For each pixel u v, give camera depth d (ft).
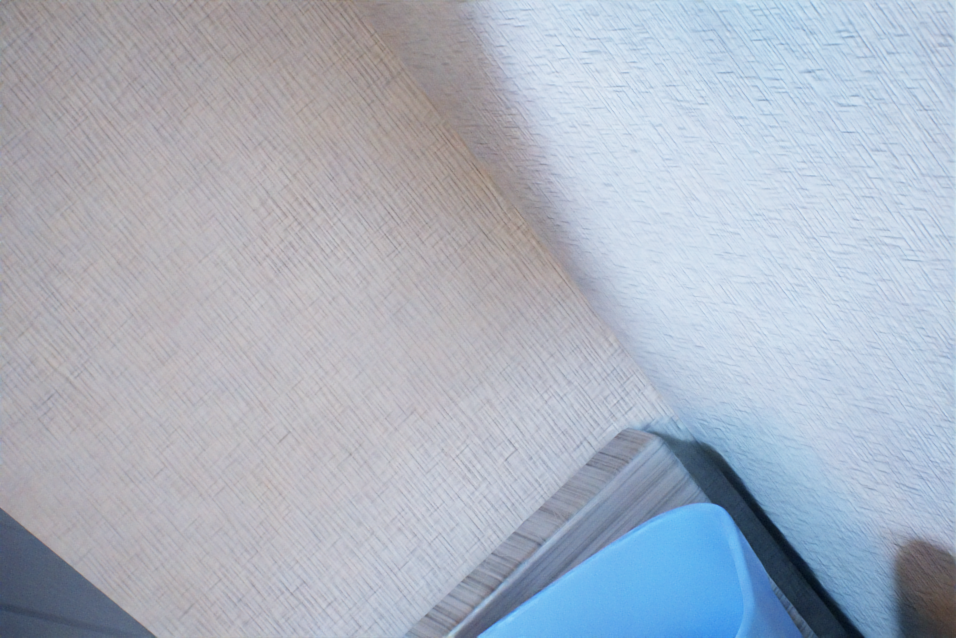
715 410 1.585
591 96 1.343
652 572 1.327
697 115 1.241
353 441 1.583
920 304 1.189
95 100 1.508
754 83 1.155
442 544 1.610
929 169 1.072
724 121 1.218
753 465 1.607
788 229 1.255
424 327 1.594
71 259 1.510
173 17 1.521
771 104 1.157
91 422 1.522
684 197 1.343
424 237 1.590
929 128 1.042
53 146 1.501
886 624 1.630
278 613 1.573
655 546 1.321
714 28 1.145
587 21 1.267
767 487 1.618
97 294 1.517
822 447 1.467
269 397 1.561
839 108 1.100
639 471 1.591
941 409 1.268
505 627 1.338
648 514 1.595
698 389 1.582
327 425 1.576
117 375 1.525
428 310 1.595
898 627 1.613
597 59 1.295
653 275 1.485
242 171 1.544
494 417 1.616
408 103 1.579
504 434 1.620
